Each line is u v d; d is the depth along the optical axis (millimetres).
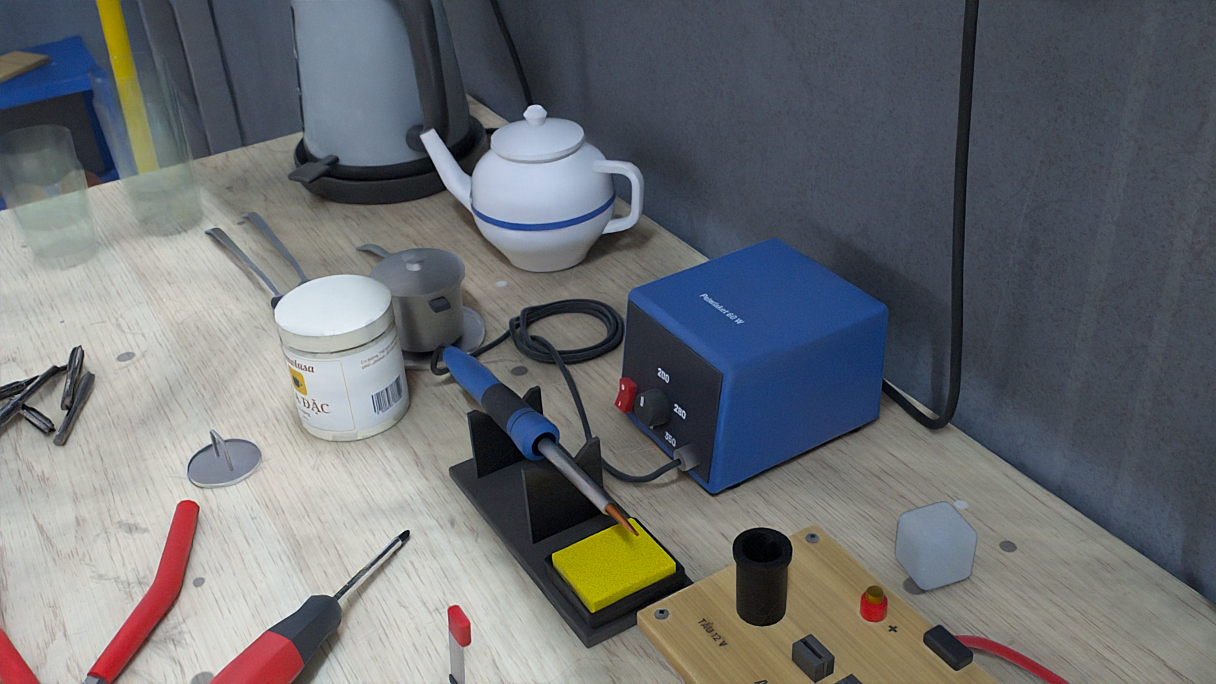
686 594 622
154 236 1026
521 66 1083
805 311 698
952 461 719
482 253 969
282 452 762
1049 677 571
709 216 943
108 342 885
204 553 686
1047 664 586
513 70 1173
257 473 745
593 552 635
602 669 598
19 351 881
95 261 994
